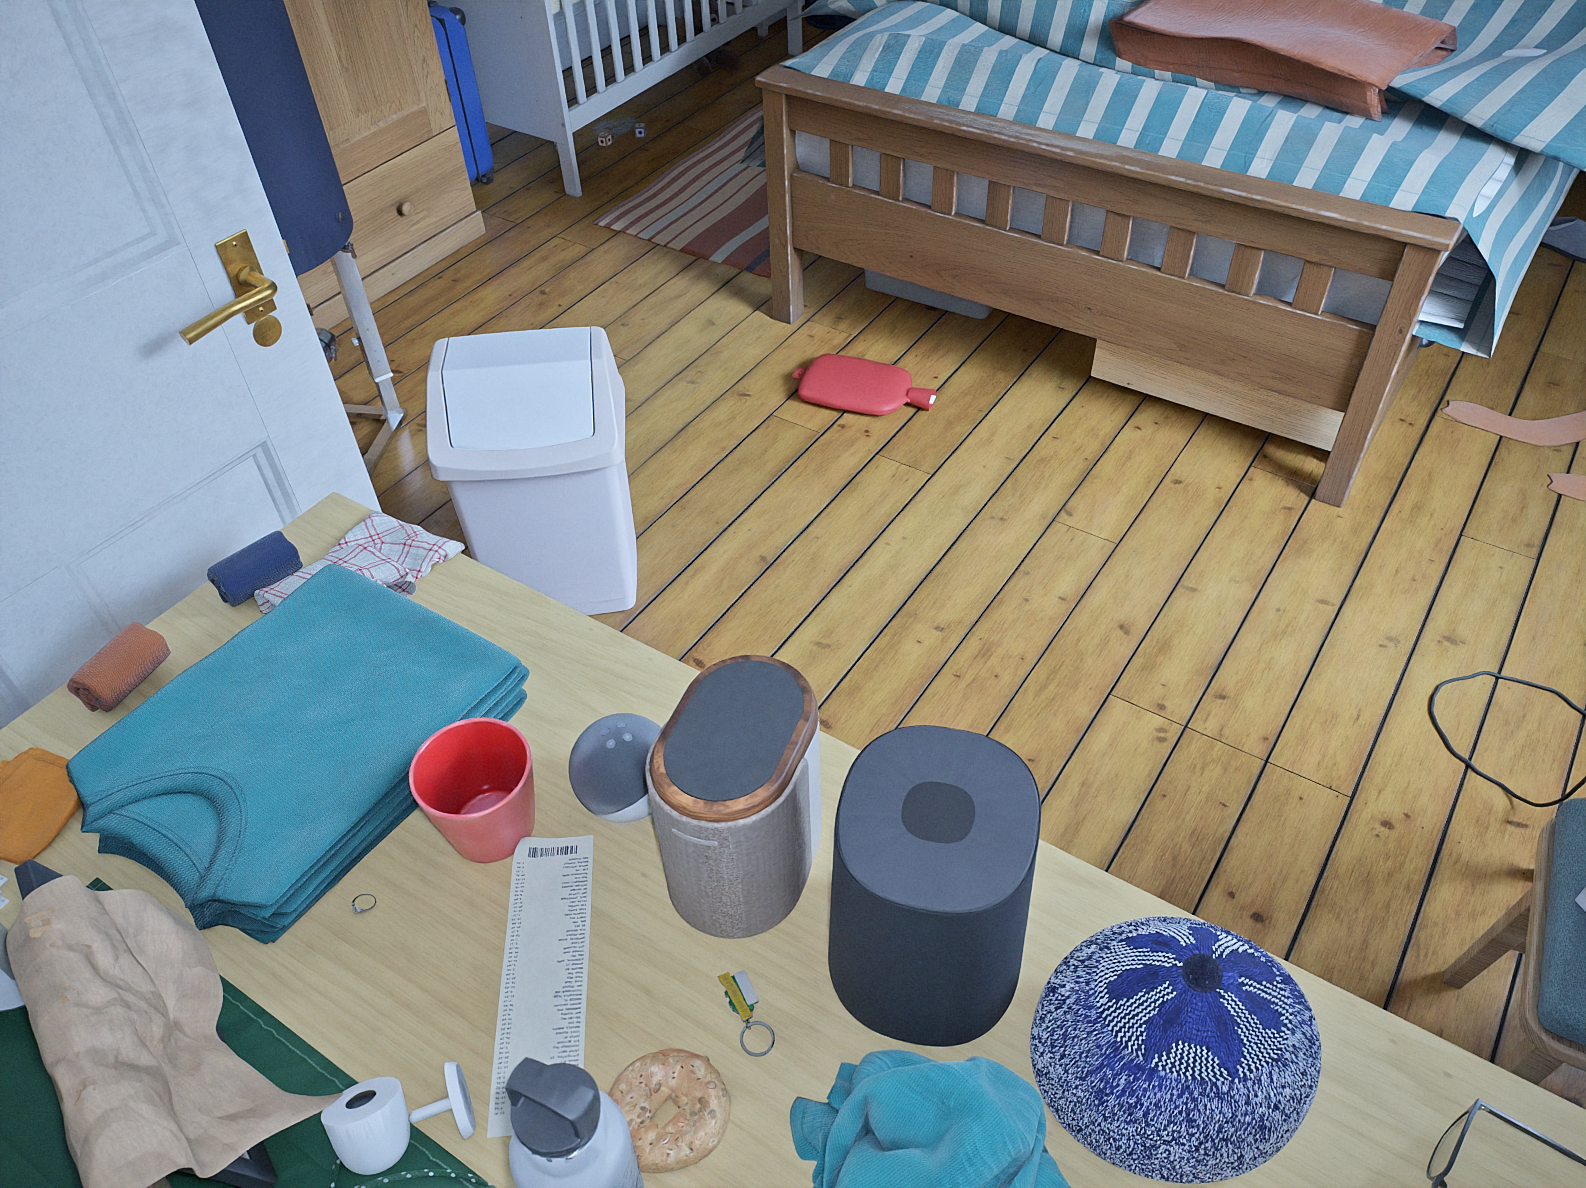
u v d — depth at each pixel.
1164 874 1.945
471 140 3.553
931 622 2.354
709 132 3.927
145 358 1.345
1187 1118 0.823
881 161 2.675
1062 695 2.214
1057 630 2.329
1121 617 2.346
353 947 1.035
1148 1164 0.862
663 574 2.475
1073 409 2.819
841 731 2.172
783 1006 0.984
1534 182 2.432
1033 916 1.033
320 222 2.325
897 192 2.702
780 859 0.965
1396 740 2.117
